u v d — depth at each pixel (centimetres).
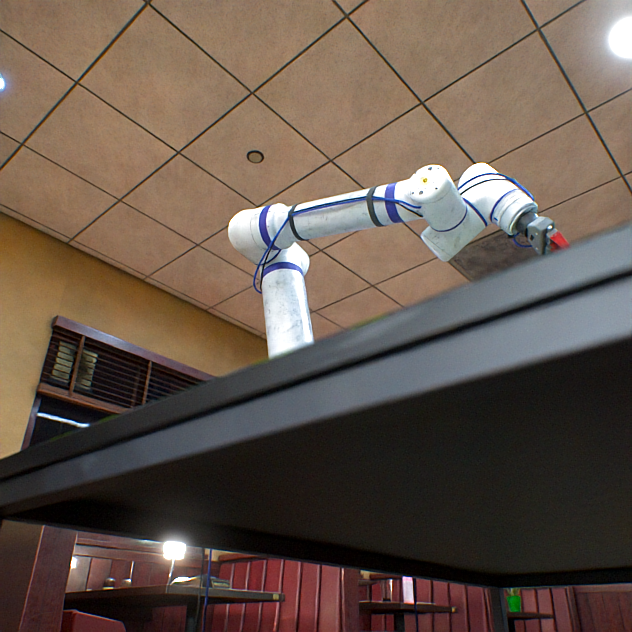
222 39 256.7
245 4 242.3
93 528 97.0
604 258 35.5
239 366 481.1
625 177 331.6
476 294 40.7
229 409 55.4
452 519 108.0
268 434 50.8
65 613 229.6
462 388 41.1
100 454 68.0
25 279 361.2
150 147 313.9
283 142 310.0
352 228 143.9
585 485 83.2
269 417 51.3
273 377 51.5
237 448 54.7
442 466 74.5
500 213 135.1
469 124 298.2
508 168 325.9
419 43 257.6
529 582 201.5
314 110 290.9
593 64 266.3
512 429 61.0
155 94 283.1
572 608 561.4
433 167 129.3
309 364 49.1
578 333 35.8
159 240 387.9
